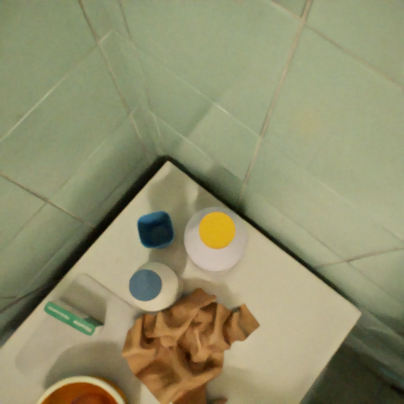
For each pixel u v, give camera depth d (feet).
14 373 2.434
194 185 2.721
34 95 1.500
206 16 1.095
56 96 1.614
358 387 4.988
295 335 2.489
